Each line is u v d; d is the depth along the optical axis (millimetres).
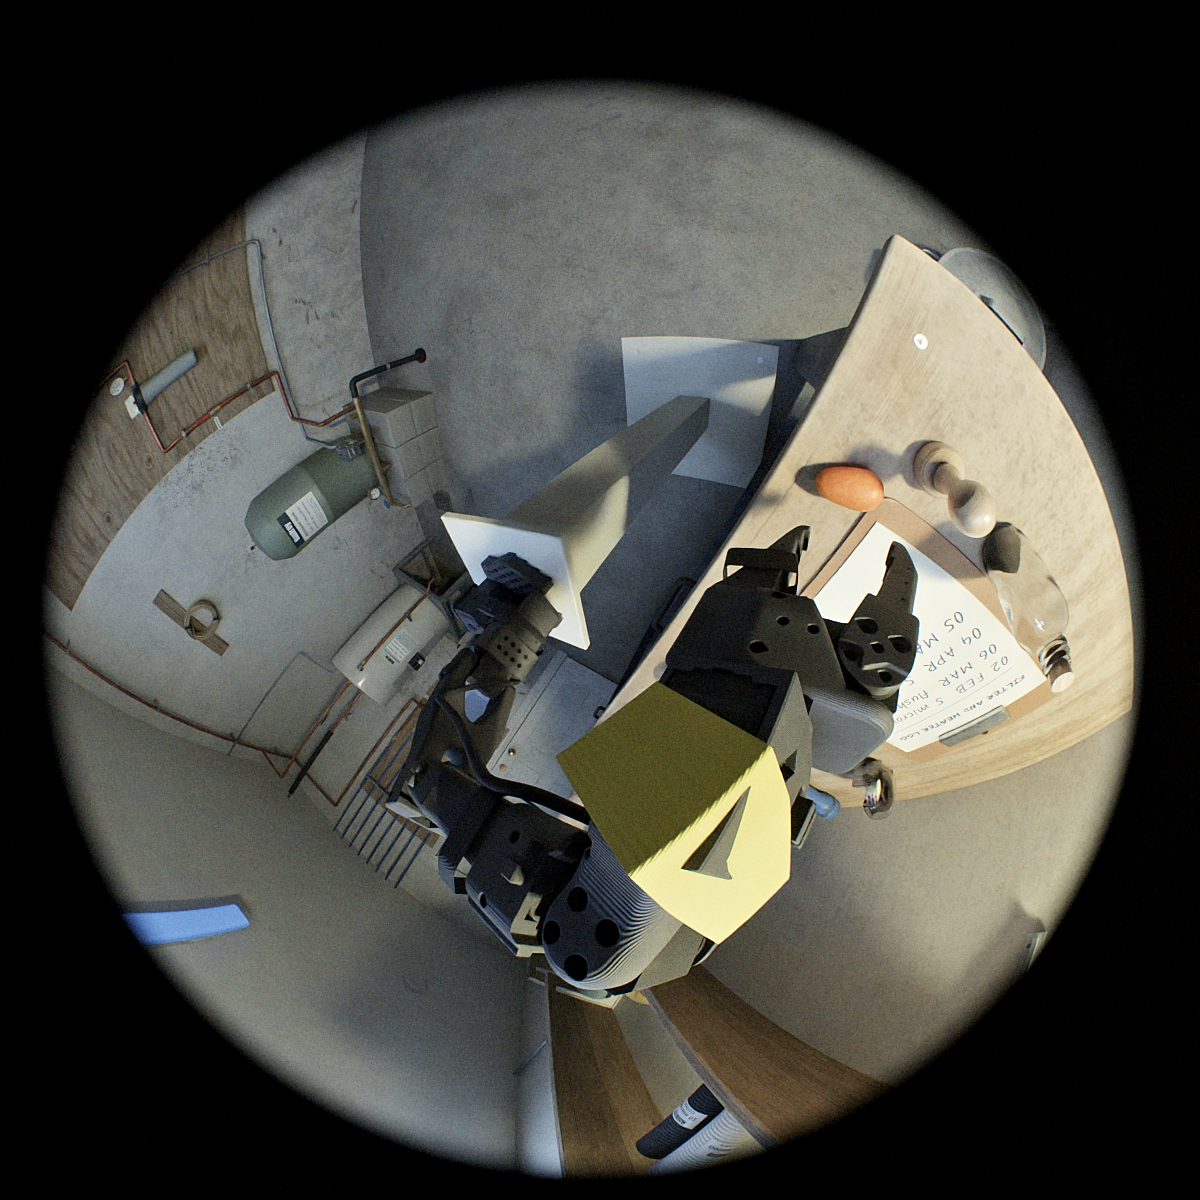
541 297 655
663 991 290
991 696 122
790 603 71
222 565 857
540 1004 791
